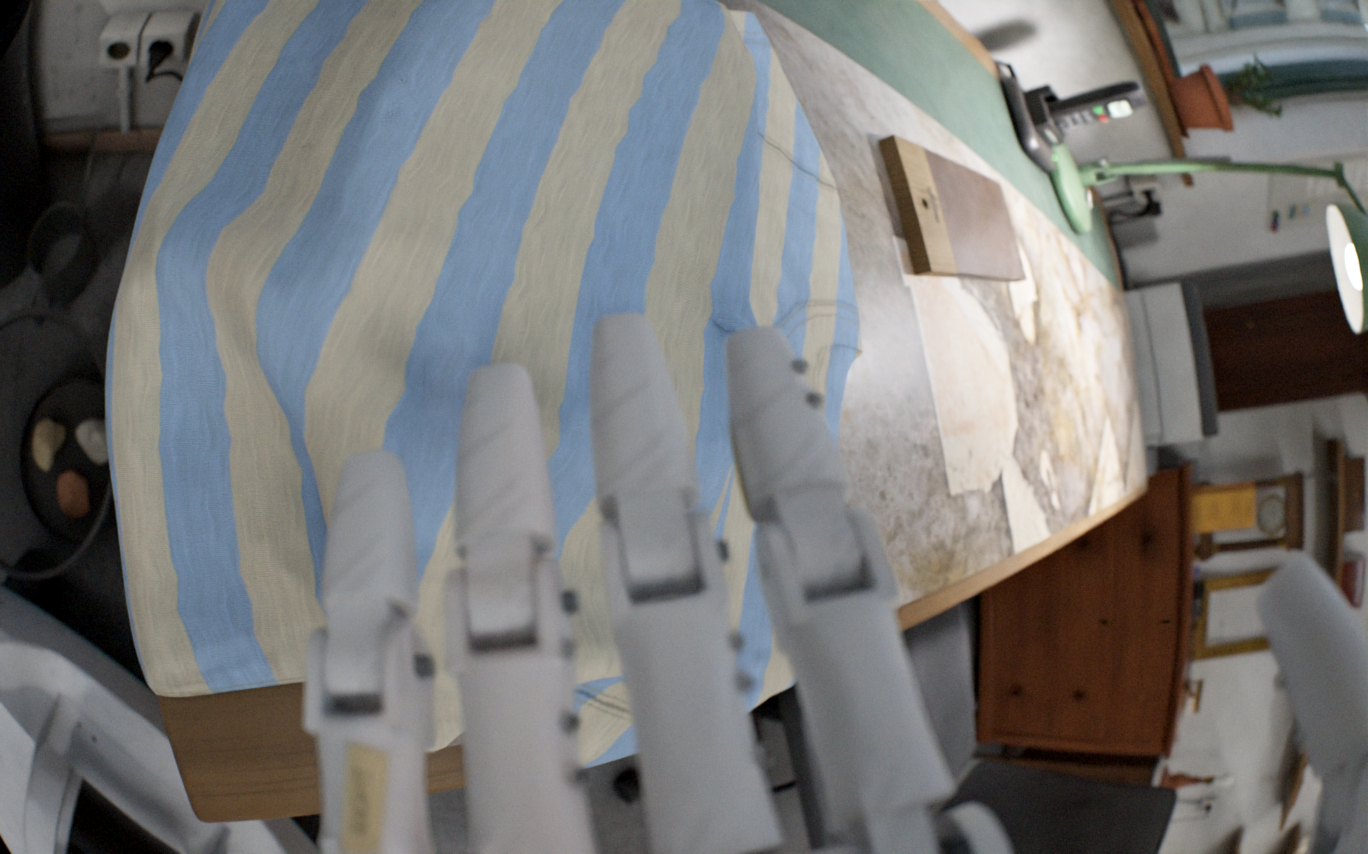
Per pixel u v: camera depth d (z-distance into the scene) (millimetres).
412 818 58
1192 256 1430
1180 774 1497
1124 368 867
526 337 159
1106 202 1113
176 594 114
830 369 296
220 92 122
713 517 198
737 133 211
